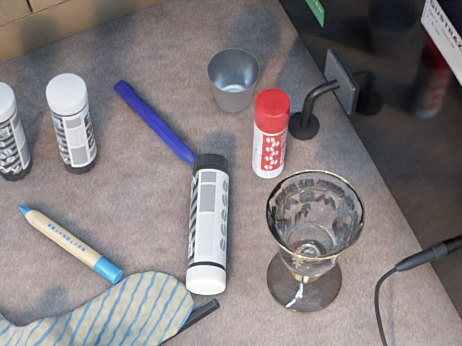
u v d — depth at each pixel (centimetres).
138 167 113.8
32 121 115.3
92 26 118.9
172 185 113.3
